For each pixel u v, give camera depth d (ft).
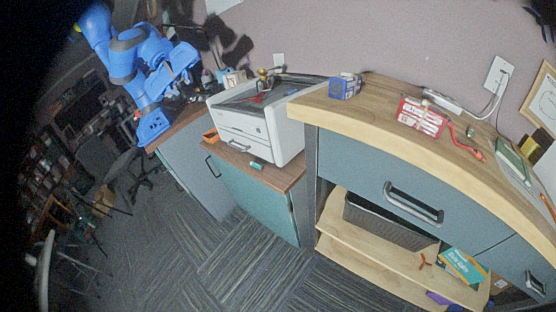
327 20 1.180
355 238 1.782
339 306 2.469
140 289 2.234
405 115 0.588
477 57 0.639
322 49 1.535
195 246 3.072
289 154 1.512
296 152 1.601
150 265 2.648
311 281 2.752
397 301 2.437
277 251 3.094
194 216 3.543
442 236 0.826
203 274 2.718
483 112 0.965
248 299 2.513
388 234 1.622
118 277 2.228
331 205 2.050
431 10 0.574
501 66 0.499
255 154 1.603
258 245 3.161
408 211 0.730
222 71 2.237
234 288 2.615
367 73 1.375
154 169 4.842
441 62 0.936
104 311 1.475
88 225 2.790
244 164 1.620
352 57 1.452
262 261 2.964
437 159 0.508
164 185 4.246
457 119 0.797
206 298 2.434
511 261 0.503
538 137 0.553
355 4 0.891
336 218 1.939
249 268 2.869
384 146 0.628
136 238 3.025
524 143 0.681
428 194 0.715
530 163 0.623
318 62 1.714
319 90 0.871
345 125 0.667
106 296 1.764
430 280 1.423
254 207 2.608
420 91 1.129
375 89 0.955
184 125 1.741
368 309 2.404
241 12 1.368
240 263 2.919
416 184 0.727
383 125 0.602
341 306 2.468
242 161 1.651
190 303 2.319
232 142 1.720
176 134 1.718
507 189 0.406
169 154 1.755
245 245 3.151
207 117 2.031
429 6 0.551
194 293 2.456
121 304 1.830
